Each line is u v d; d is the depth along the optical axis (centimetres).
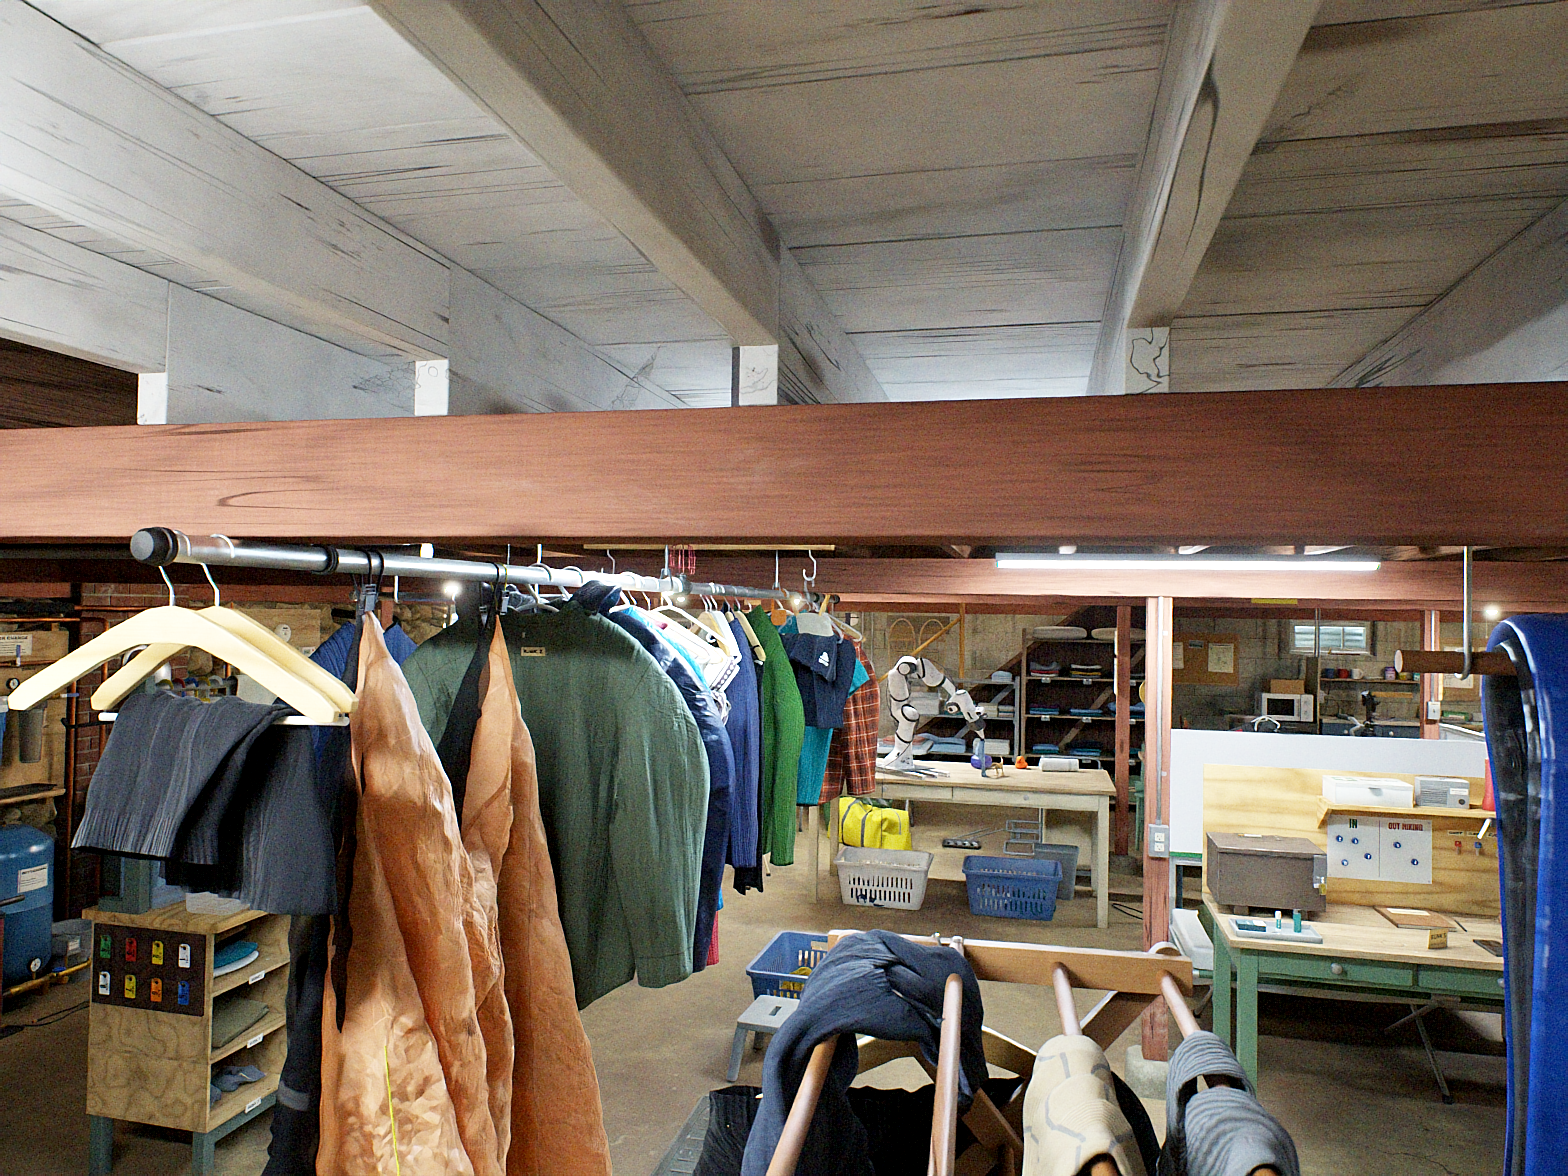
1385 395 97.5
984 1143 104.3
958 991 93.4
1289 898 369.7
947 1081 75.0
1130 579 401.6
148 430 131.3
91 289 120.3
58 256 116.2
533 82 57.2
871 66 76.8
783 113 84.5
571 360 153.2
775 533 111.4
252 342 145.1
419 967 157.0
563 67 60.7
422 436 121.9
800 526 110.7
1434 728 693.6
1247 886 373.1
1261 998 497.4
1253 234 109.2
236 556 125.9
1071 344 154.6
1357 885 391.2
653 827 199.8
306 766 120.3
